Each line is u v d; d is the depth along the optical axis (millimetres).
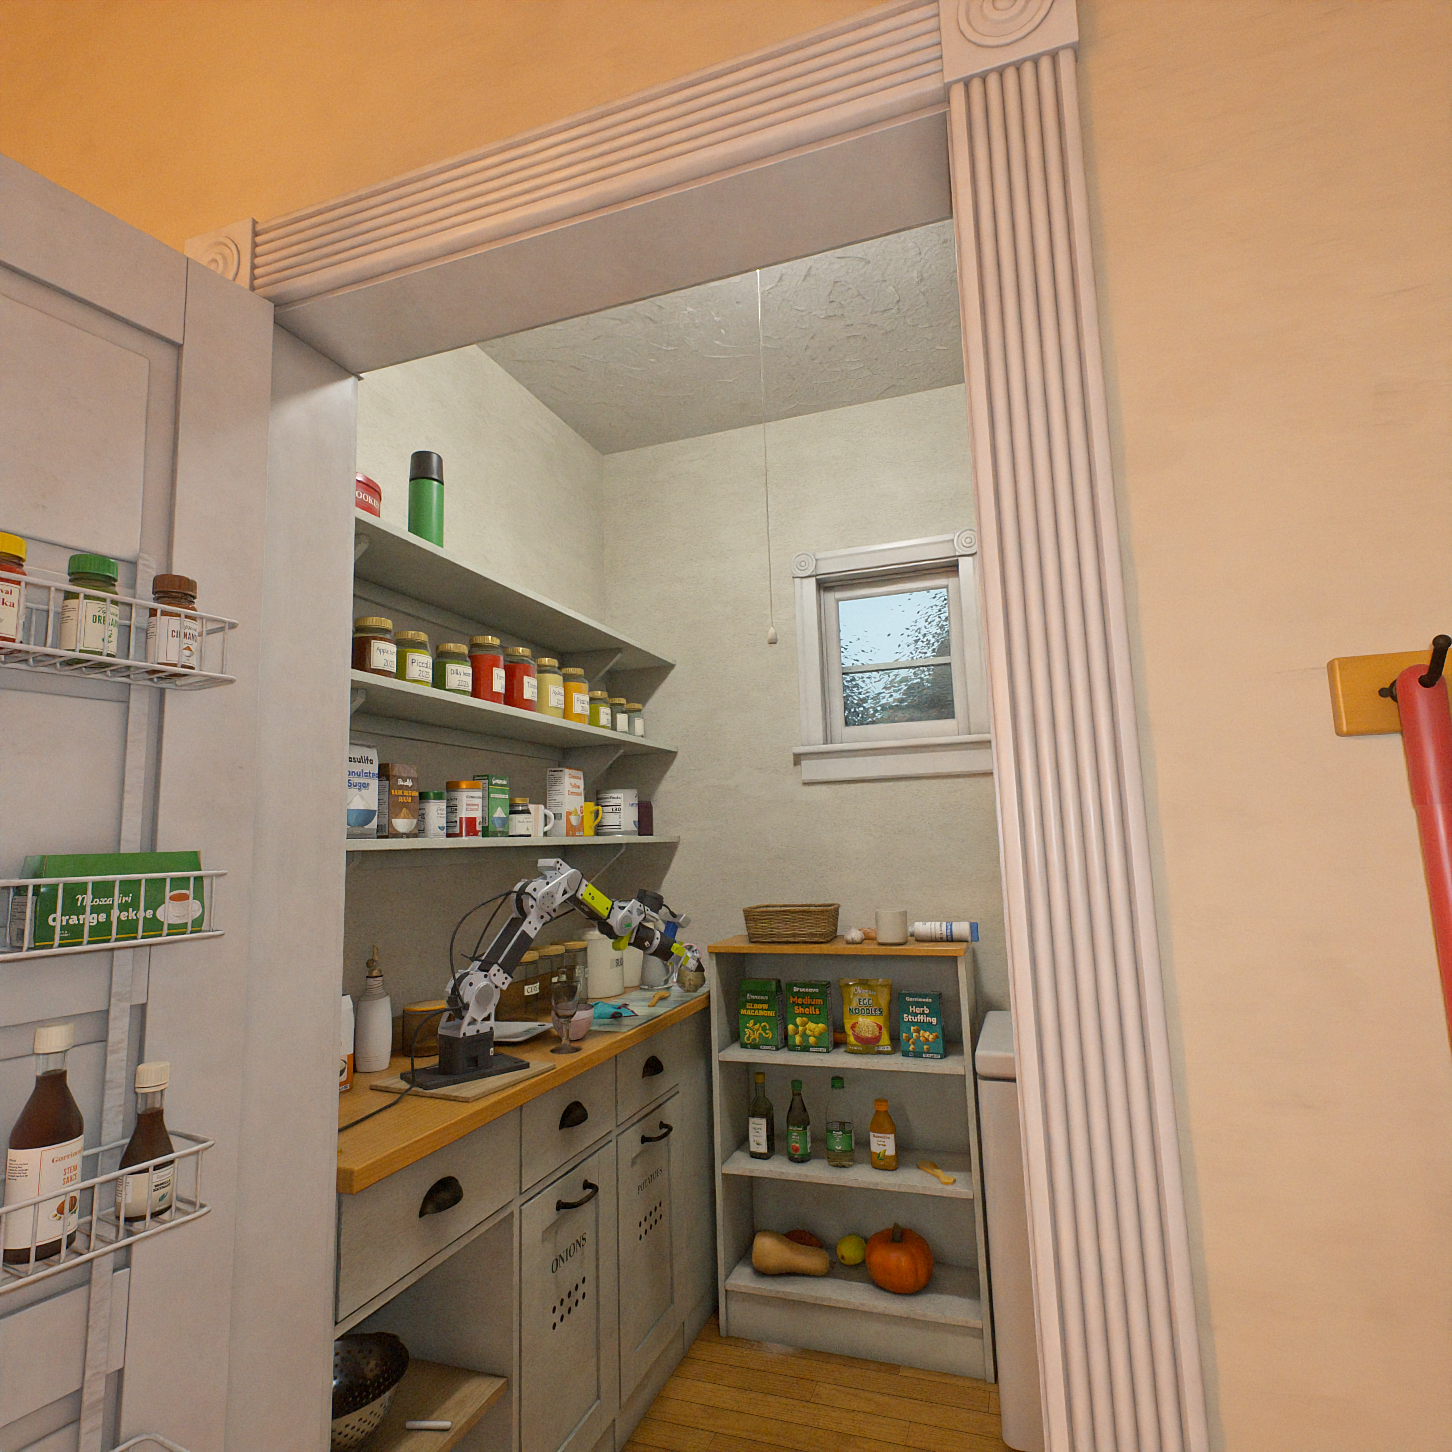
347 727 1210
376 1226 1291
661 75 957
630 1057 2101
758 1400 2090
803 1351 2283
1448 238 684
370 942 1894
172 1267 889
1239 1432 641
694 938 2827
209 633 943
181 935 834
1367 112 714
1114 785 701
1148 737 714
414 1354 1655
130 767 894
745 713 2857
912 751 2634
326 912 1143
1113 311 764
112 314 931
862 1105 2559
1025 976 706
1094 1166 677
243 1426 979
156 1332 872
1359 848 657
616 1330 1948
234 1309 978
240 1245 991
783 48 885
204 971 943
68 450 881
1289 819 674
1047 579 737
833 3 894
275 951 1064
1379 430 684
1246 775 687
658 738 2954
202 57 1227
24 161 1343
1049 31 785
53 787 842
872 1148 2363
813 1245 2497
